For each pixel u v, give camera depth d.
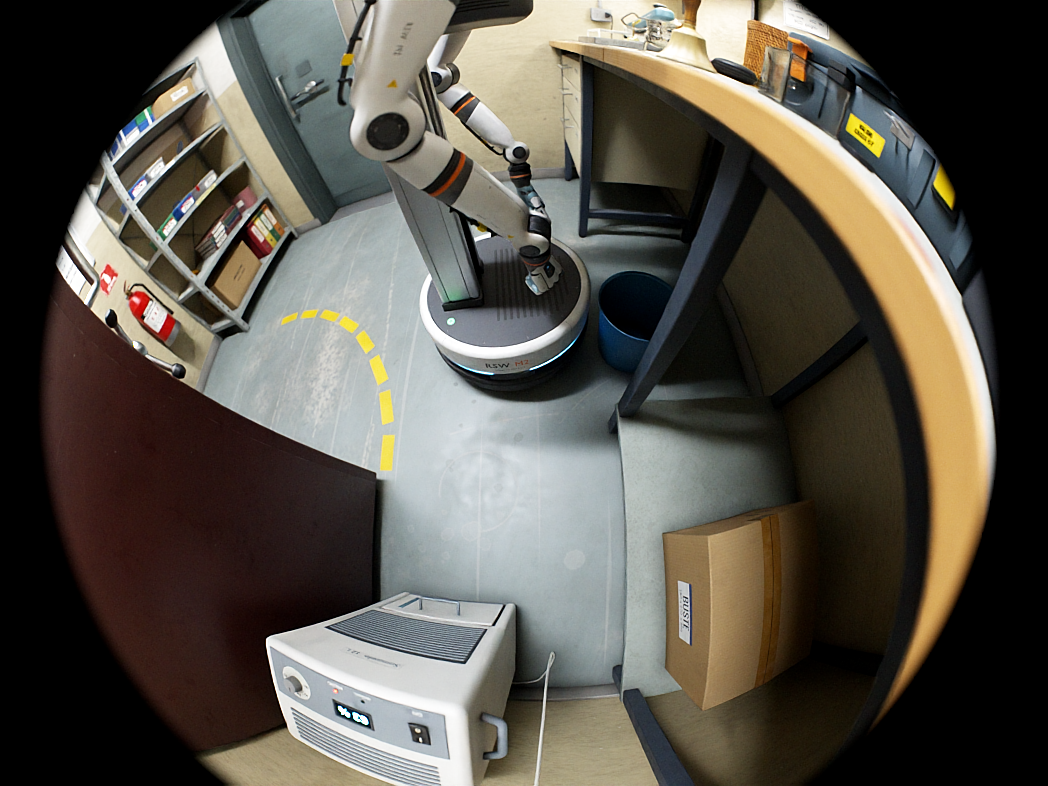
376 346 1.143
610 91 0.635
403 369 1.084
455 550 0.826
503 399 0.998
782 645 0.288
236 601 0.278
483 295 0.828
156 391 0.201
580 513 0.836
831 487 0.478
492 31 0.649
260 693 0.210
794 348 0.651
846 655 0.177
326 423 1.034
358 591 0.665
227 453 0.346
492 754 0.228
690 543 0.480
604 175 0.987
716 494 0.652
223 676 0.156
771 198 0.584
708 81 0.101
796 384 0.600
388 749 0.179
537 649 0.686
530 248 0.472
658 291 0.869
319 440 1.009
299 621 0.415
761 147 0.092
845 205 0.053
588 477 0.875
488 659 0.378
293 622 0.397
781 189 0.129
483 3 0.133
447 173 0.305
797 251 0.550
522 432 0.949
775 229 0.620
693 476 0.679
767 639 0.306
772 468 0.648
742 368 0.948
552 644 0.688
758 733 0.173
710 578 0.387
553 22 0.592
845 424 0.445
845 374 0.443
